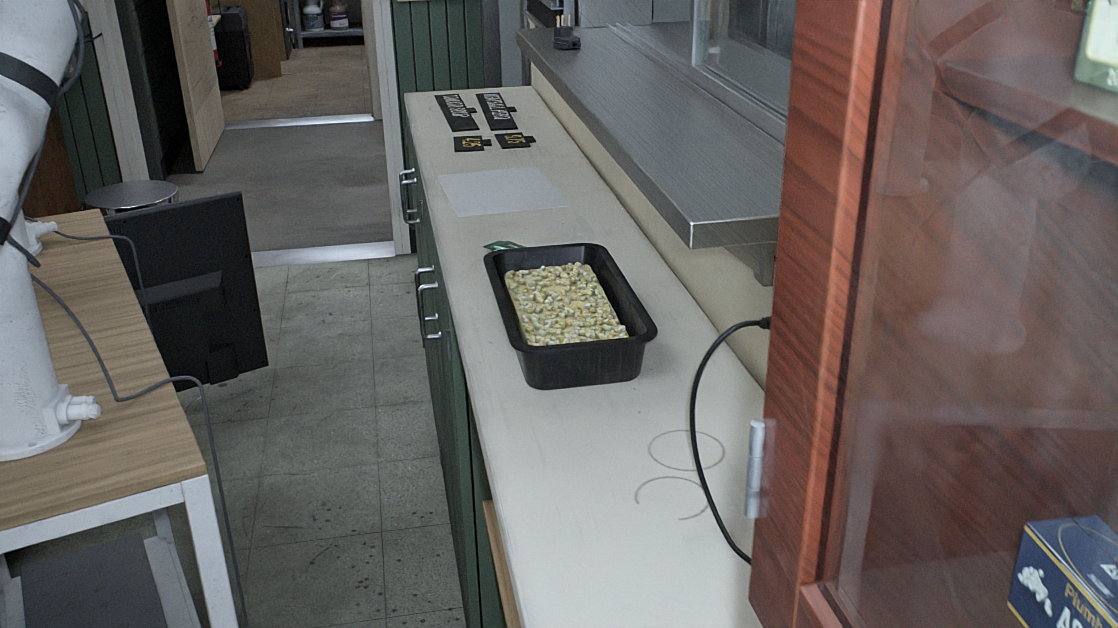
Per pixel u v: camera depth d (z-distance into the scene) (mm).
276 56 7127
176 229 2766
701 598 871
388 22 3682
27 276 1098
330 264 3980
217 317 2923
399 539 2405
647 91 1505
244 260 2911
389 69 3753
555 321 1278
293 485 2614
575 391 1201
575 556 925
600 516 979
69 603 1845
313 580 2276
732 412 1152
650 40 1866
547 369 1183
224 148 5523
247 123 5990
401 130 3869
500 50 3689
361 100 6502
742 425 1126
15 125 945
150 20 5072
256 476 2654
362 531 2435
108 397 1243
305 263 3991
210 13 5933
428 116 2412
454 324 1423
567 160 2065
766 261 1158
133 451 1131
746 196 1060
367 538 2410
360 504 2534
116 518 1085
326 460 2717
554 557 924
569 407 1168
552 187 1903
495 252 1432
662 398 1183
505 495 1013
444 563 2323
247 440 2814
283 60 7707
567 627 842
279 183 4939
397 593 2232
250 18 6991
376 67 5918
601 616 853
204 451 2767
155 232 2736
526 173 1985
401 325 3469
